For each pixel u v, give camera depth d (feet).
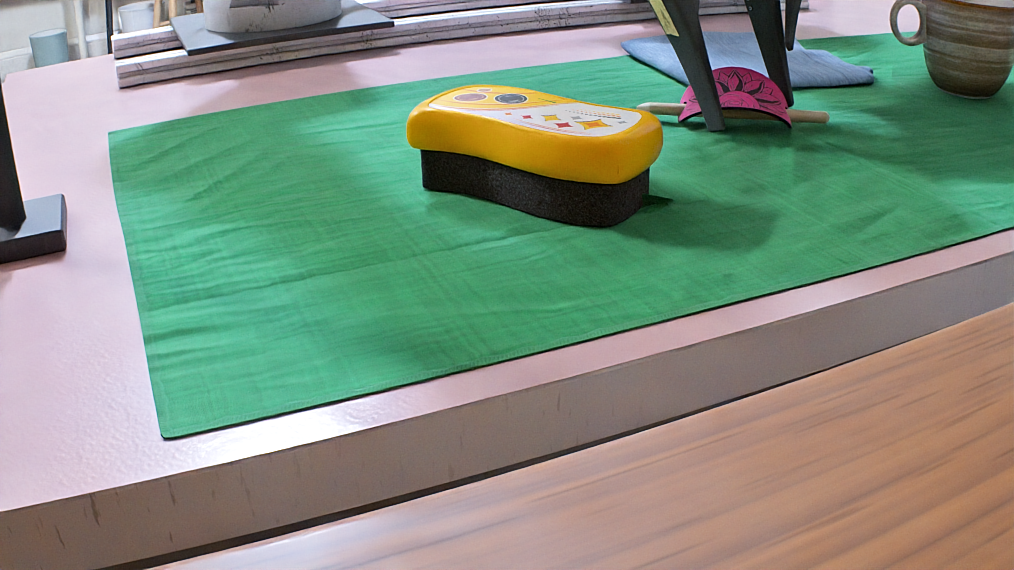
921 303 1.373
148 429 1.037
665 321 1.251
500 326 1.239
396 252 1.442
